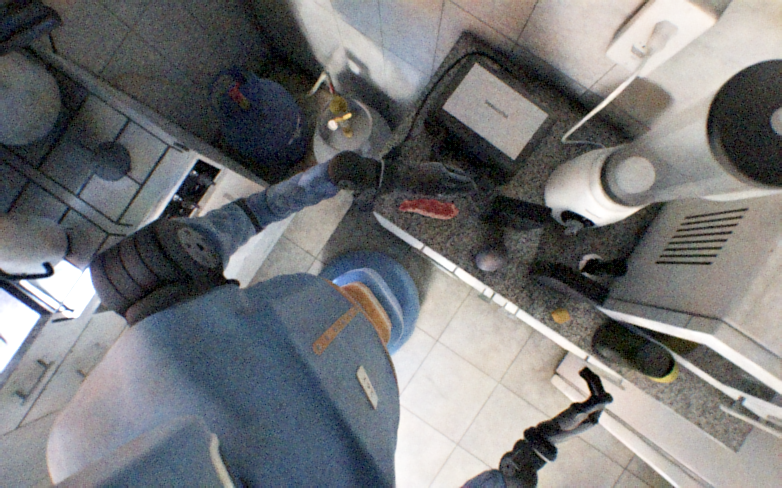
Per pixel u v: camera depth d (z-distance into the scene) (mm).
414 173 524
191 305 311
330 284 677
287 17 1190
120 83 1062
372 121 1098
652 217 691
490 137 607
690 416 680
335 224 1572
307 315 458
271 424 282
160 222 334
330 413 347
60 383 948
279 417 293
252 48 1458
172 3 1057
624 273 599
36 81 639
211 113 1473
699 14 401
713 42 457
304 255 1572
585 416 520
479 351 1543
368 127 1183
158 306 305
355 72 1261
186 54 1202
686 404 681
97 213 727
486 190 701
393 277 1378
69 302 724
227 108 1196
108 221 726
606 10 505
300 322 414
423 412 1543
